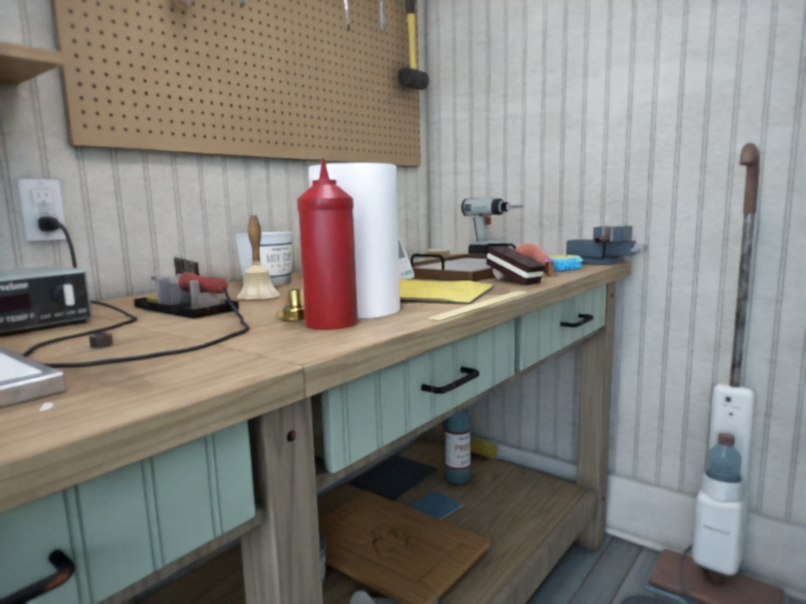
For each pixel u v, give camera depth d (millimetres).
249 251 1198
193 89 1213
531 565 1271
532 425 1860
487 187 1825
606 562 1581
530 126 1699
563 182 1662
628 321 1607
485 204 1642
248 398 550
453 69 1835
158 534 517
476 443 1805
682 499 1572
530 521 1445
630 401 1640
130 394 524
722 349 1465
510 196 1778
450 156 1895
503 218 1806
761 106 1329
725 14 1345
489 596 1174
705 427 1521
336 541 1315
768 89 1315
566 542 1435
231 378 566
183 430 497
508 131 1747
